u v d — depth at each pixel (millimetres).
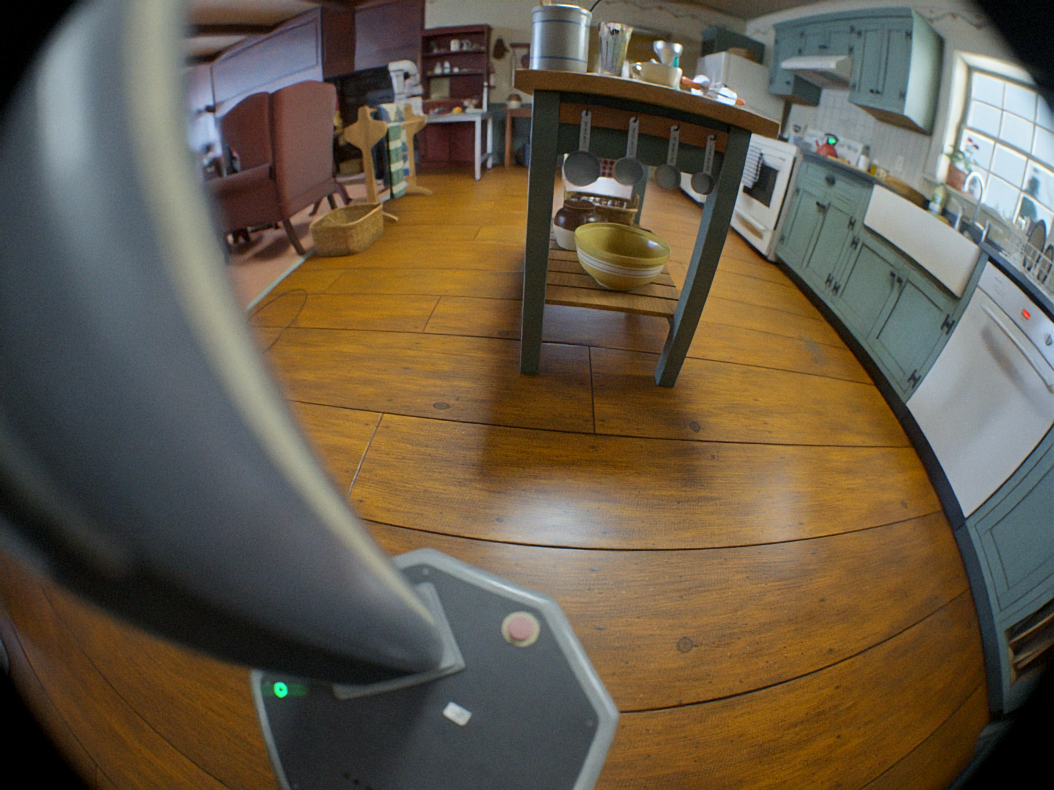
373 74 3297
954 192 738
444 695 335
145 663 343
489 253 1846
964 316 631
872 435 998
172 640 89
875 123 1197
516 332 1324
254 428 96
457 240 1990
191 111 53
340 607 140
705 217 781
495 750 284
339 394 1059
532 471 899
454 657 369
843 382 1229
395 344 1251
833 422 1048
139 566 55
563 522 799
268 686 291
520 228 2161
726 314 1536
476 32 2869
